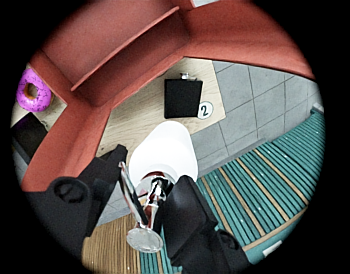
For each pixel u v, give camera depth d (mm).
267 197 1096
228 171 1462
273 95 1286
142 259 1156
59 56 254
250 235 951
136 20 252
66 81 272
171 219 73
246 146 1585
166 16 222
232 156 1585
